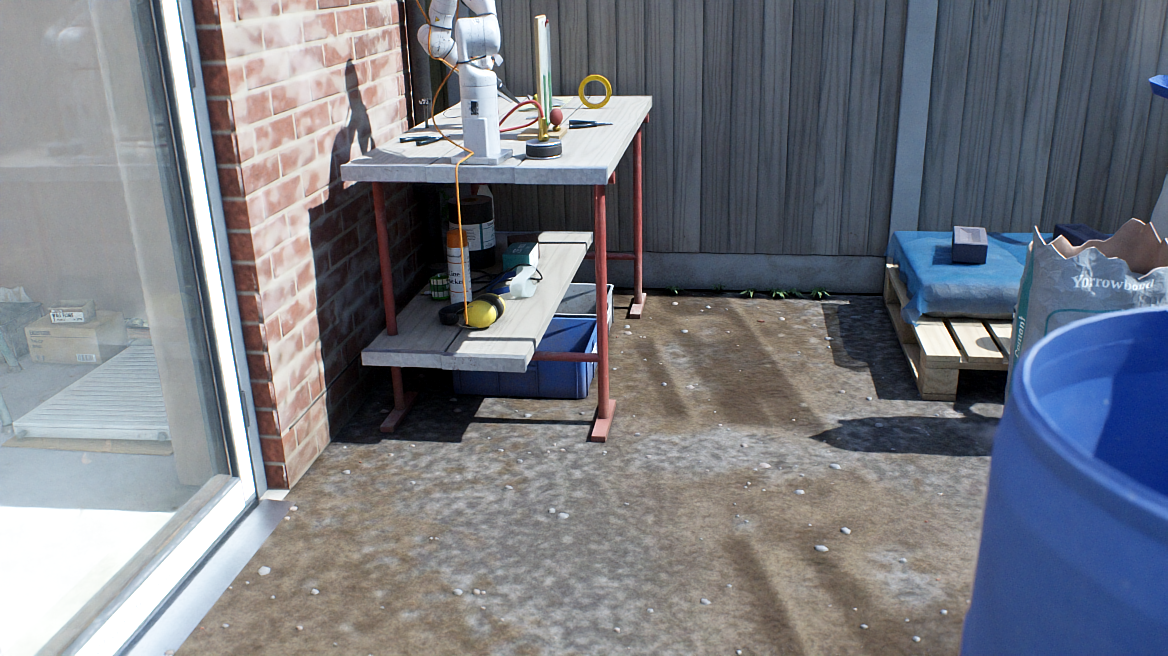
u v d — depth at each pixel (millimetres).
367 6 2930
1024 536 814
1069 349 1026
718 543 2230
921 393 2915
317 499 2455
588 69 3668
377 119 3029
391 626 1980
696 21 3545
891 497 2396
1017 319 2571
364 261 2963
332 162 2706
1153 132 3454
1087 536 742
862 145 3616
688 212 3800
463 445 2709
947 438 2675
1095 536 734
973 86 3489
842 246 3763
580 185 3824
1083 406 1085
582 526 2311
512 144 2732
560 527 2309
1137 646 707
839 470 2527
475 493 2465
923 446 2636
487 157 2469
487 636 1944
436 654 1896
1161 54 3362
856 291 3820
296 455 2539
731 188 3747
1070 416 1081
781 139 3649
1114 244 2563
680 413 2863
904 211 3655
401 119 3260
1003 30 3411
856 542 2218
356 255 2899
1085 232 3278
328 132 2676
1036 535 795
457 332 2816
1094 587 733
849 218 3720
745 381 3064
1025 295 2529
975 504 2355
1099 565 729
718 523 2308
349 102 2812
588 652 1892
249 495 2413
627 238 3875
